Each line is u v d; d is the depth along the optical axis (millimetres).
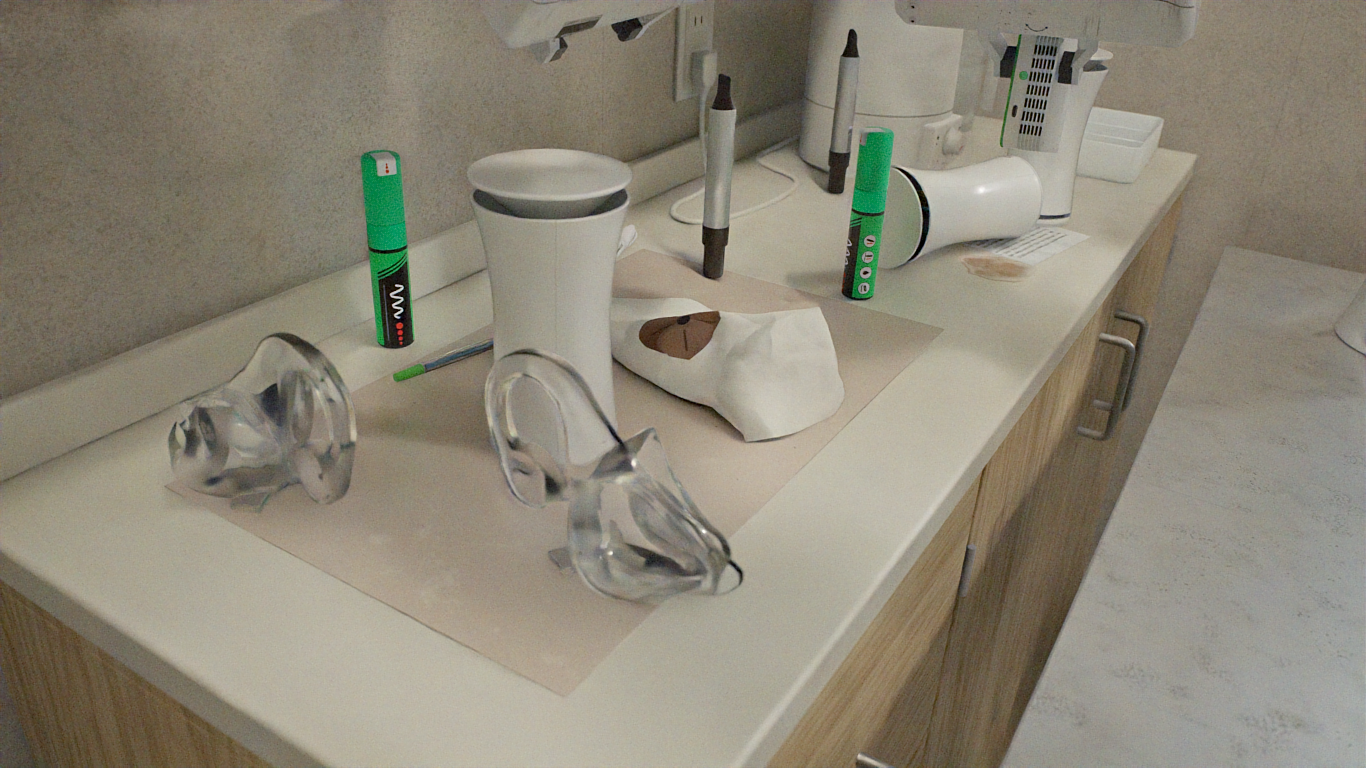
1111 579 626
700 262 963
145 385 668
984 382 772
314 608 522
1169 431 790
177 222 673
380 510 597
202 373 703
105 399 647
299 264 767
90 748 610
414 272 849
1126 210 1159
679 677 490
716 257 916
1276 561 648
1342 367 904
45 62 575
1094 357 1083
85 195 616
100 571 539
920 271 966
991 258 1004
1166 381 1570
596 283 603
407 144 825
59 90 586
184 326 699
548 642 506
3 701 659
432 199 866
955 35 1171
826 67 1193
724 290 904
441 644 503
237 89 683
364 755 441
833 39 1175
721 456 664
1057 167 1066
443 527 585
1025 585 1119
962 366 794
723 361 695
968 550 780
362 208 804
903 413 725
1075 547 1470
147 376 668
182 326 698
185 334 686
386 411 697
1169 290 1519
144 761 569
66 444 633
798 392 694
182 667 483
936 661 802
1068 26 711
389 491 614
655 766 443
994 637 1029
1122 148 1231
